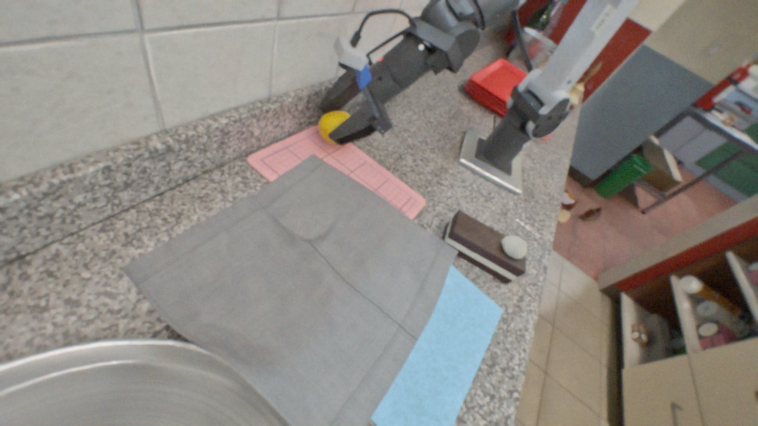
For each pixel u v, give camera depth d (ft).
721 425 3.226
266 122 1.372
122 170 0.942
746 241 4.467
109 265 0.926
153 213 1.079
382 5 1.643
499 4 1.174
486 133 2.449
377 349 1.029
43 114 0.745
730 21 6.127
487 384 1.101
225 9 0.952
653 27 4.001
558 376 4.667
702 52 6.534
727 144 13.328
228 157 1.315
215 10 0.928
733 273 4.755
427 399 0.989
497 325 1.283
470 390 1.065
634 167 8.340
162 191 1.133
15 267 0.841
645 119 7.685
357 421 0.876
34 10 0.620
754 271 4.309
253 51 1.146
